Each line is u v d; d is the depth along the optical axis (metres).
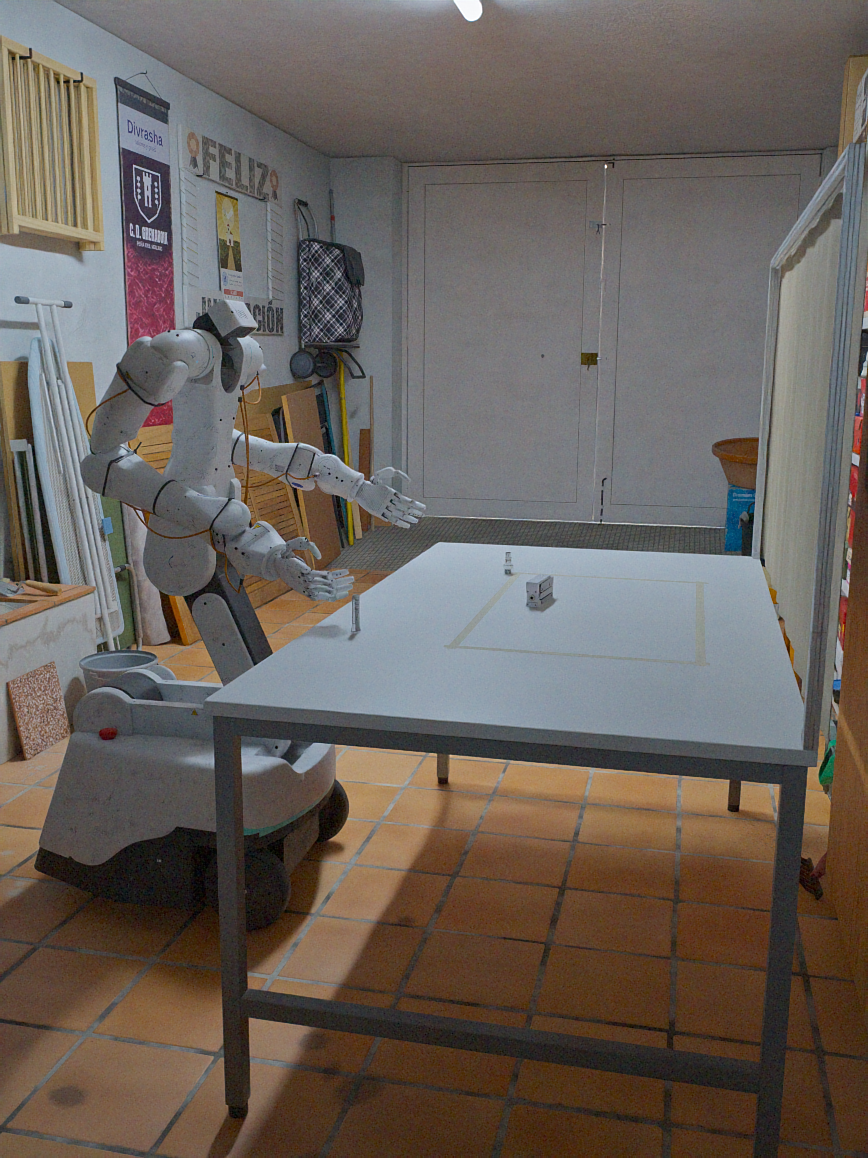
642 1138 1.748
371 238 7.083
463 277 7.258
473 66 4.847
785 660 1.899
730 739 1.495
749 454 6.857
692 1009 2.100
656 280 6.992
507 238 7.149
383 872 2.654
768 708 1.632
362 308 7.182
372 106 5.632
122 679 2.593
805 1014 2.087
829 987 2.178
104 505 4.263
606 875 2.648
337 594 2.140
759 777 1.486
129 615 4.449
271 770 2.319
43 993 2.133
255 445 2.747
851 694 2.273
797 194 6.717
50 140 3.958
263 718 1.628
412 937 2.353
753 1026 2.048
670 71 4.904
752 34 4.353
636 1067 1.607
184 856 2.336
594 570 2.715
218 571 2.447
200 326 2.332
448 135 6.332
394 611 2.247
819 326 1.820
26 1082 1.870
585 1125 1.777
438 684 1.738
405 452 7.553
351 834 2.865
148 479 2.268
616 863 2.712
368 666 1.838
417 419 7.493
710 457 7.122
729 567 2.772
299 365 6.508
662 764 1.513
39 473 3.811
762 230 6.799
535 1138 1.746
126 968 2.224
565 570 2.711
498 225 7.146
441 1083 1.878
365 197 7.043
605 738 1.514
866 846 2.007
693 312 6.979
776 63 4.767
